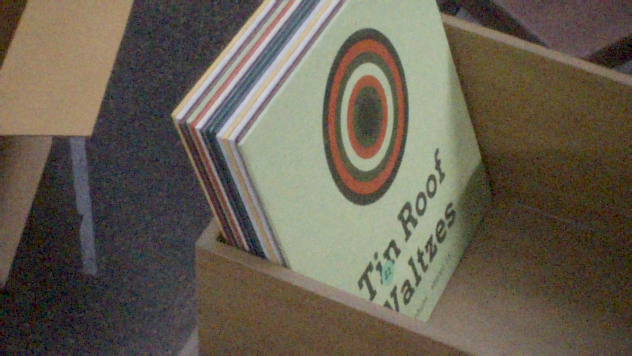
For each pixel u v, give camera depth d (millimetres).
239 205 1041
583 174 1308
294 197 1056
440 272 1277
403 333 1023
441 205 1271
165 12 2399
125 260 2008
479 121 1322
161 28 2369
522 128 1304
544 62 1241
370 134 1151
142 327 1925
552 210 1356
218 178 1028
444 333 1015
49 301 1949
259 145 1011
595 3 1736
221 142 1000
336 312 1042
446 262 1287
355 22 1120
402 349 1036
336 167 1107
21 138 1965
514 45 1245
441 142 1264
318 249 1090
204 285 1094
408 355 1037
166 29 2367
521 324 1265
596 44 1680
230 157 1006
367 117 1145
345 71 1110
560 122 1279
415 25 1209
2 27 2007
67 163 2138
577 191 1325
